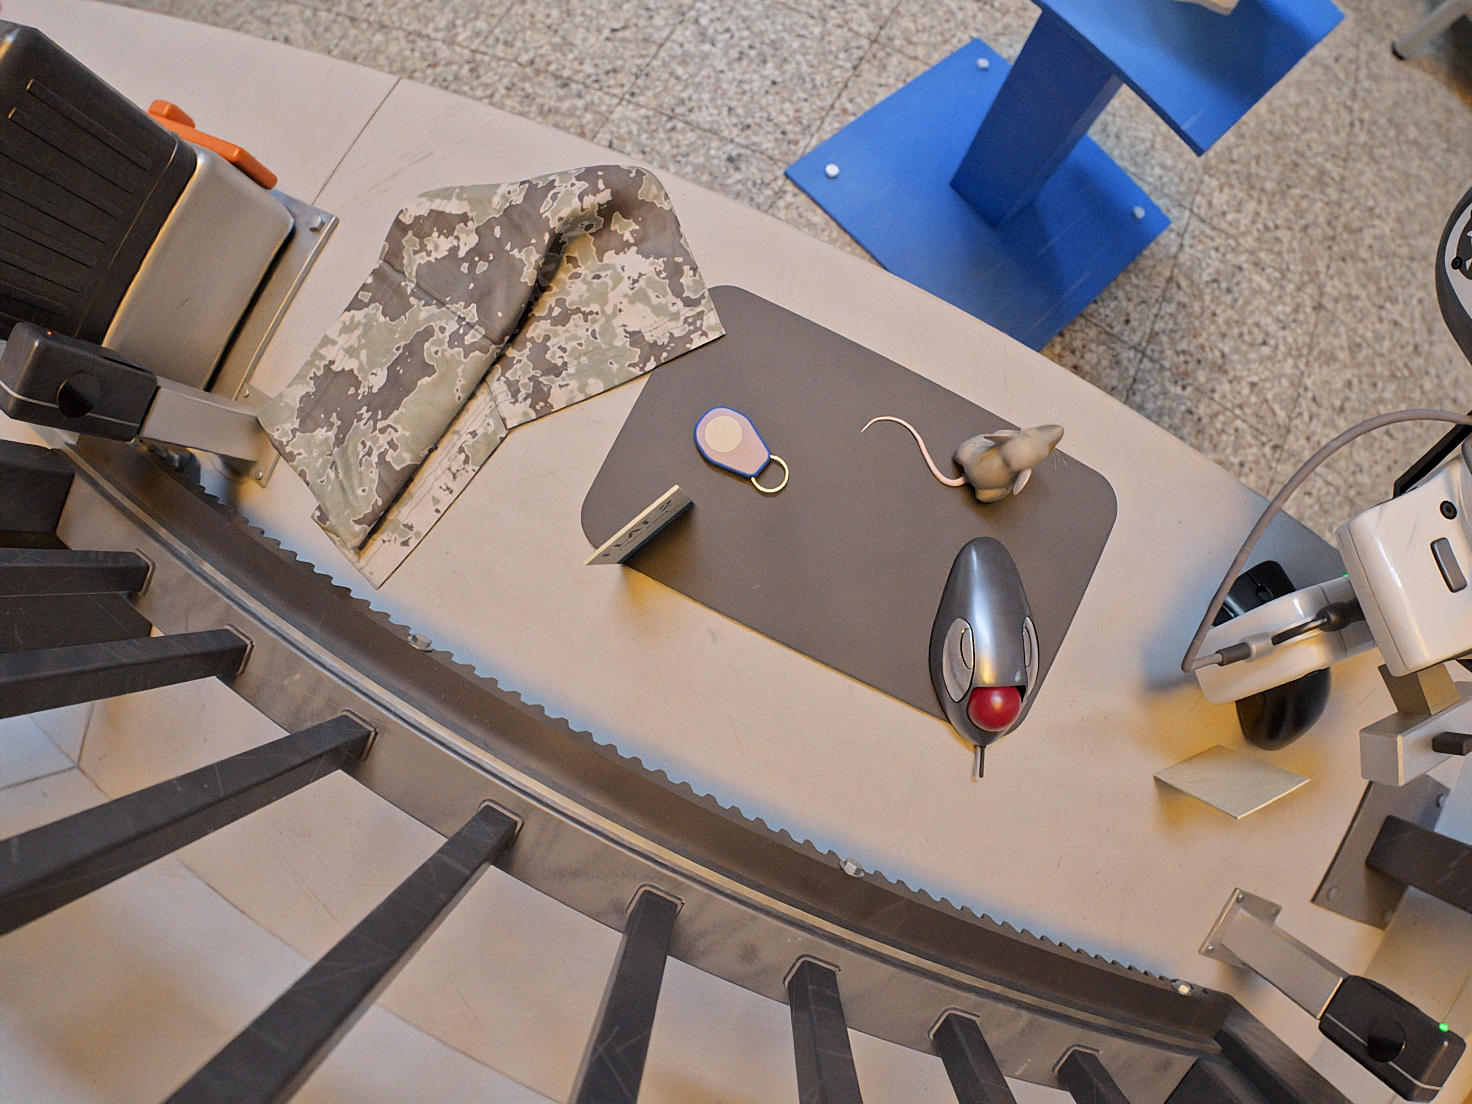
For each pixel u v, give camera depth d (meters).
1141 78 0.426
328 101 0.374
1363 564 0.196
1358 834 0.338
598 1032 0.161
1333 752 0.347
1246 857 0.343
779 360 0.357
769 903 0.264
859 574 0.350
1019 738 0.349
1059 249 0.919
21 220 0.190
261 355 0.361
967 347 0.362
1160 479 0.358
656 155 0.941
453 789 0.259
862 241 0.918
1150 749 0.348
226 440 0.320
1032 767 0.348
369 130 0.372
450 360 0.343
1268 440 0.915
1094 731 0.349
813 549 0.351
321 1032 0.112
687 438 0.355
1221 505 0.357
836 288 0.364
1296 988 0.264
